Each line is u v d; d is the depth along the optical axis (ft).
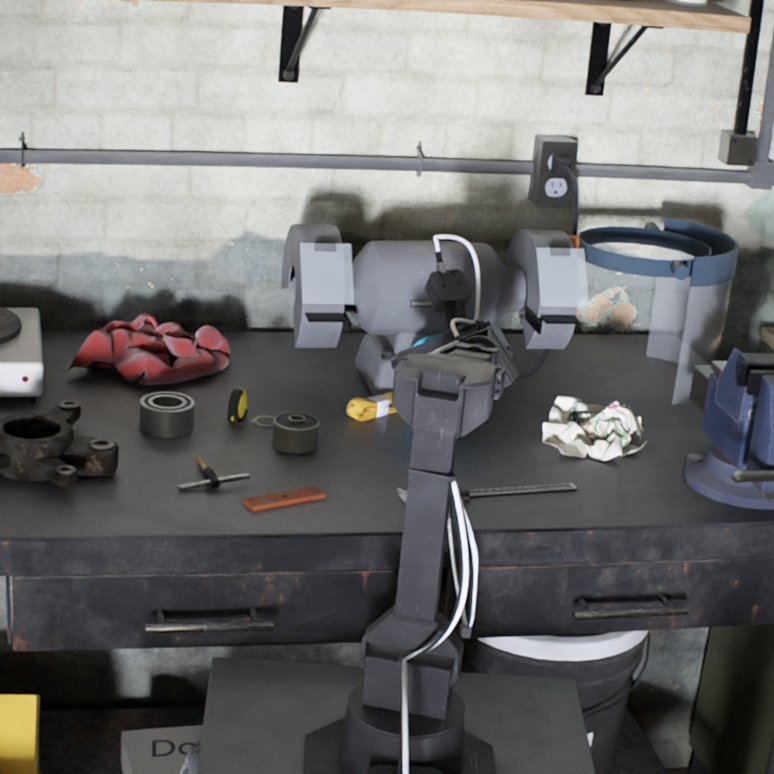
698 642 9.955
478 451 7.336
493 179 8.602
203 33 8.016
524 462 7.262
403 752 5.191
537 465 7.243
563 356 8.588
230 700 6.206
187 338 8.041
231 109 8.186
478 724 6.189
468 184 8.587
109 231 8.285
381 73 8.287
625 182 8.756
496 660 7.789
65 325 8.428
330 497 6.770
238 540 6.437
